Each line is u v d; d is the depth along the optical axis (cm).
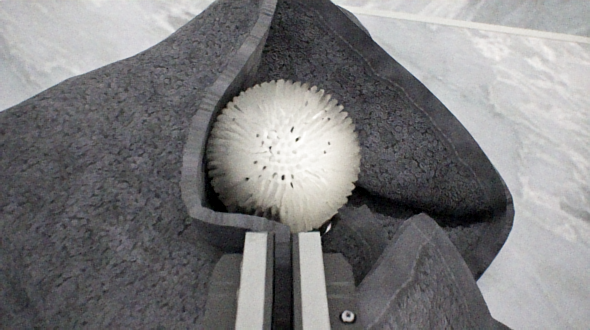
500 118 24.7
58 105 18.9
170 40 21.2
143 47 25.5
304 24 21.5
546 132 24.5
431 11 26.9
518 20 26.9
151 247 18.1
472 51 26.1
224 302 10.6
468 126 24.5
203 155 14.5
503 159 23.9
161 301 17.3
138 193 18.7
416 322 13.8
